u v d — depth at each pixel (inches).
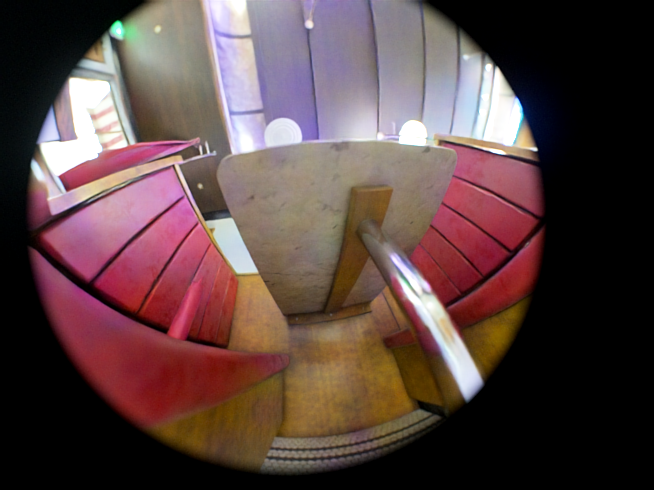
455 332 2.41
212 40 31.03
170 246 17.45
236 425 3.49
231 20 31.91
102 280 6.24
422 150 7.84
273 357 12.21
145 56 24.48
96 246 6.39
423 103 58.90
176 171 22.28
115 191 9.08
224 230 72.46
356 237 12.15
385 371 14.65
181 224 21.04
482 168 9.40
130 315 9.31
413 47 34.54
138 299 9.63
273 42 45.58
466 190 13.22
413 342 12.09
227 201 10.77
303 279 18.46
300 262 15.85
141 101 38.76
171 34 21.62
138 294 9.87
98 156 7.86
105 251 7.28
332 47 46.54
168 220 17.90
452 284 15.68
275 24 37.58
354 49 45.57
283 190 10.34
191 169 67.20
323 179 9.83
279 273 17.29
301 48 48.27
